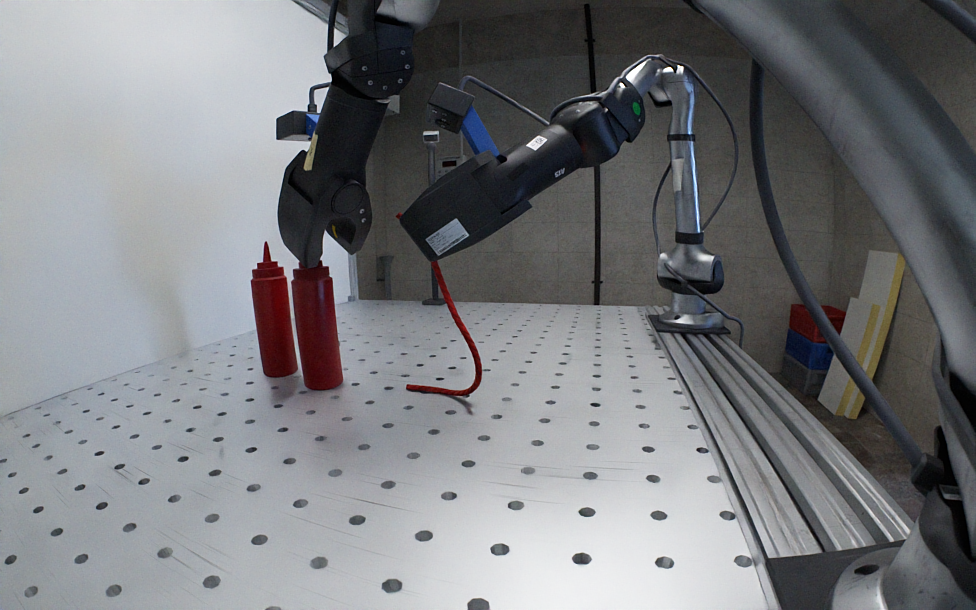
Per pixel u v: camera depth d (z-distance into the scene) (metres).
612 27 2.191
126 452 0.299
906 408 1.311
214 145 0.694
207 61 0.619
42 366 0.376
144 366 0.569
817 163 2.034
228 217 0.764
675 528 0.238
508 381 0.543
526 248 2.642
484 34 2.401
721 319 0.663
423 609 0.181
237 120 0.742
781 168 2.114
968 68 0.701
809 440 0.277
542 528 0.253
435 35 2.479
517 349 0.695
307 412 0.441
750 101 0.155
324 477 0.310
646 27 2.136
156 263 0.597
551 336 0.777
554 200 2.533
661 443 0.359
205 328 0.721
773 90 2.008
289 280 0.979
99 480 0.244
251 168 0.811
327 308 0.496
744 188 2.210
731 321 2.397
